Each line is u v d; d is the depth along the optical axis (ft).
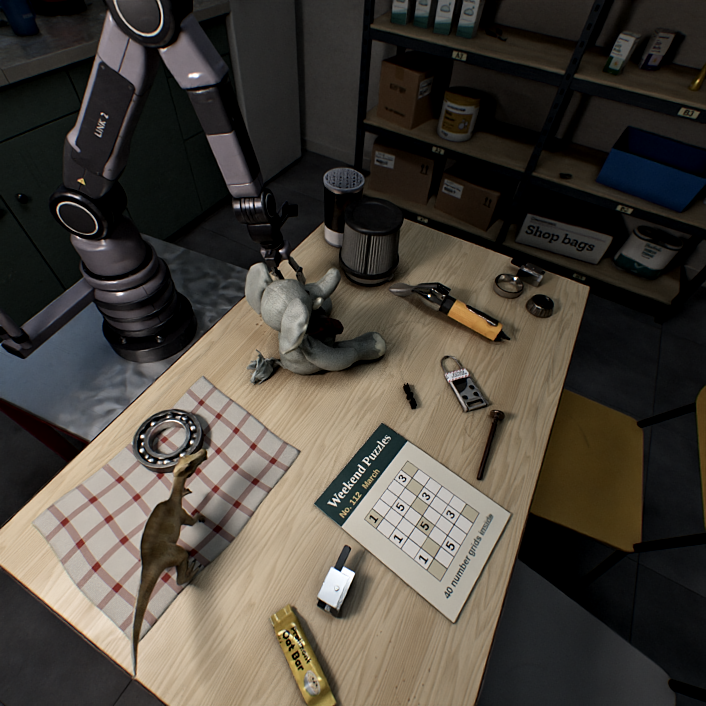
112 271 2.514
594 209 6.710
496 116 6.936
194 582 1.869
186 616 1.789
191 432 2.263
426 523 2.075
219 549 1.954
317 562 1.951
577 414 3.616
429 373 2.666
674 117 5.833
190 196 6.610
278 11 6.471
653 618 4.023
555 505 3.110
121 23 1.549
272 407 2.442
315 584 1.894
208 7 5.340
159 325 2.901
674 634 3.951
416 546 2.006
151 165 5.737
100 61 1.677
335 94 8.049
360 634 1.788
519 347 2.849
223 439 2.297
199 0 5.482
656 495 4.794
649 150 5.949
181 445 2.182
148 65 1.698
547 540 4.411
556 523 3.043
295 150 8.475
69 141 1.943
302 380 2.572
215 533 1.996
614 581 4.207
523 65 5.105
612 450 3.422
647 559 4.357
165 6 1.500
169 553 1.690
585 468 3.309
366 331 2.852
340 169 3.124
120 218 2.506
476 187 6.698
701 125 5.751
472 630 1.823
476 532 2.063
